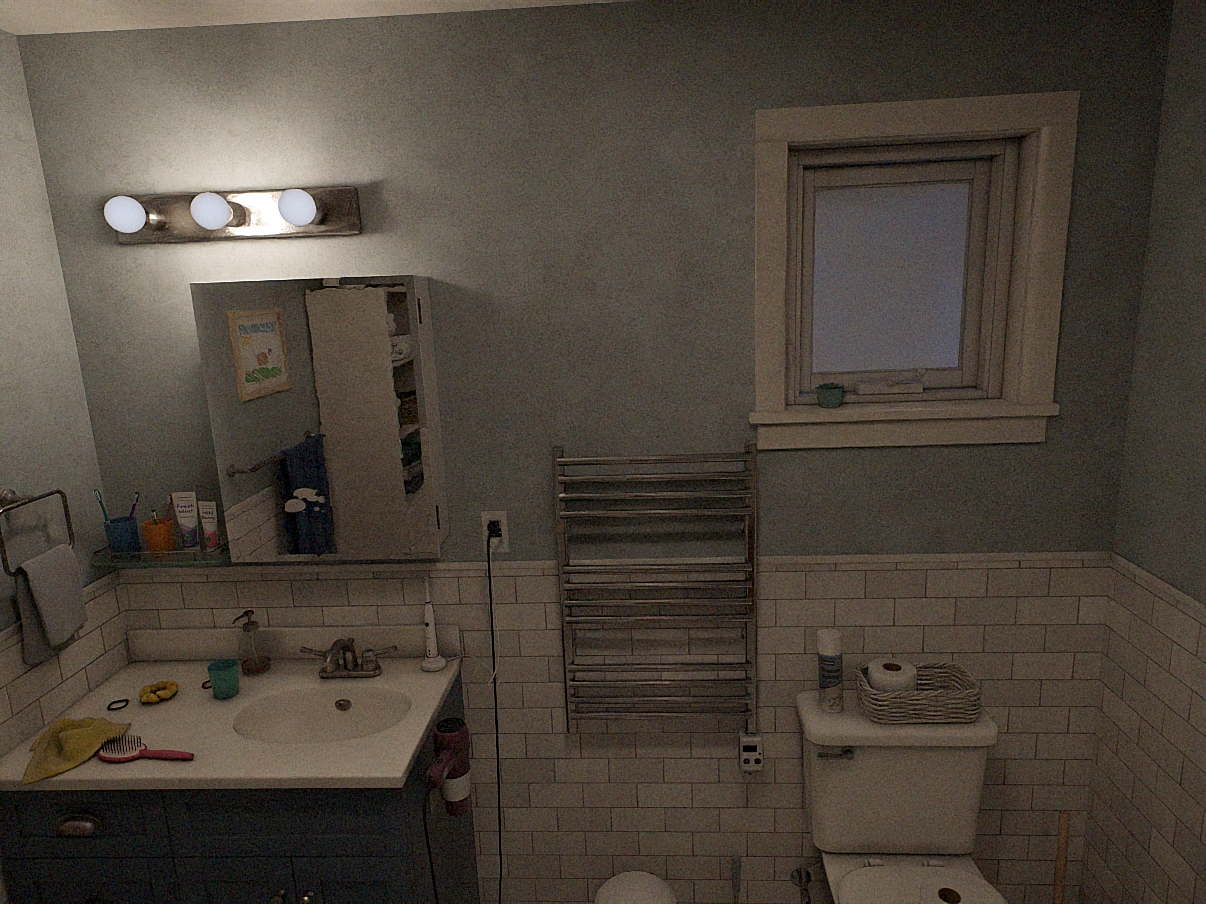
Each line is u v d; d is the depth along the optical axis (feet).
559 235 6.194
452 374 6.482
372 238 6.280
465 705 7.116
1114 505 6.412
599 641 6.906
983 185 6.316
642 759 7.134
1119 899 6.546
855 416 6.274
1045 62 5.743
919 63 5.789
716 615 6.483
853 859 6.467
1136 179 5.878
